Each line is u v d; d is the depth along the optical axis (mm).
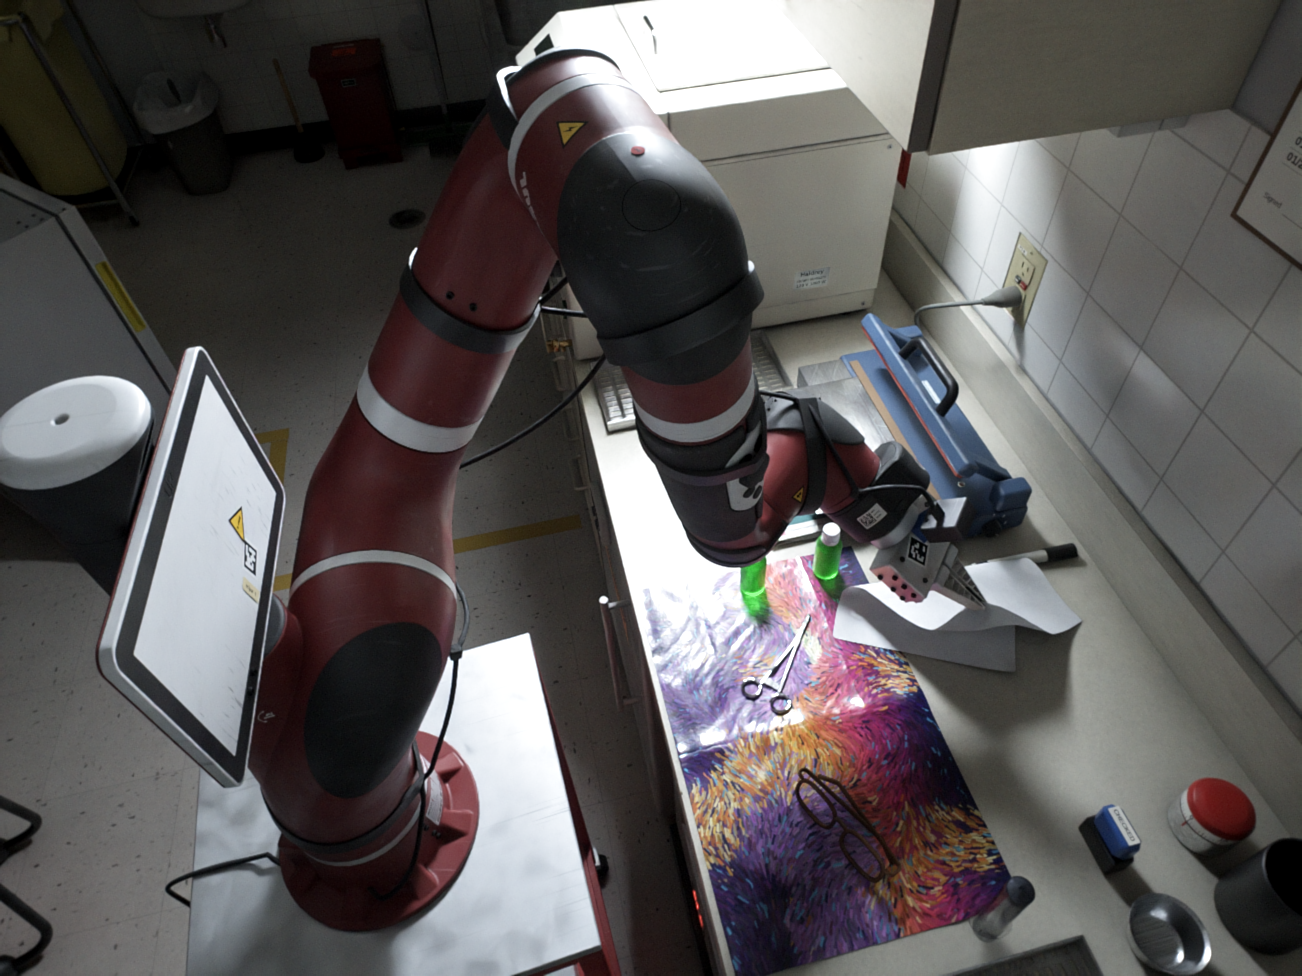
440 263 612
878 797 908
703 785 924
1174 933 809
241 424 630
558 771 940
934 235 1376
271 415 2690
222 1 3122
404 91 3847
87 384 473
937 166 1324
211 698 511
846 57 828
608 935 1468
